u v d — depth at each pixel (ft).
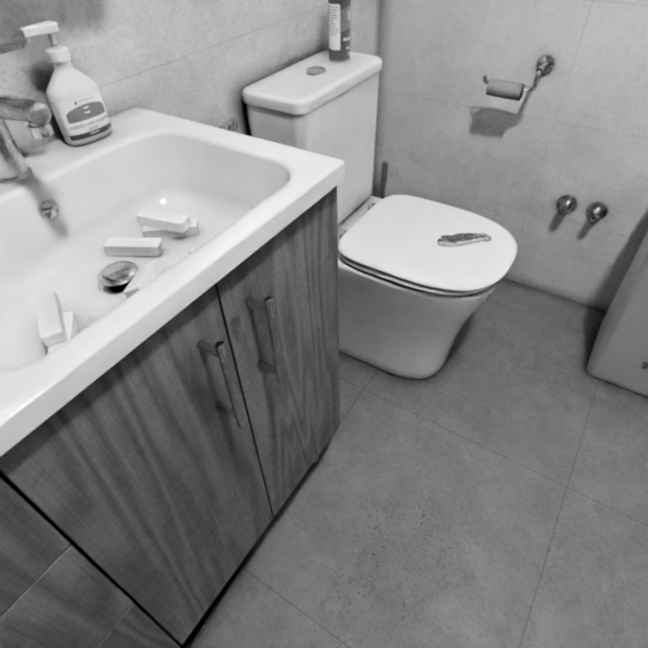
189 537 2.421
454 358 5.018
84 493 1.655
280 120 3.464
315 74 3.694
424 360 4.566
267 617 3.337
